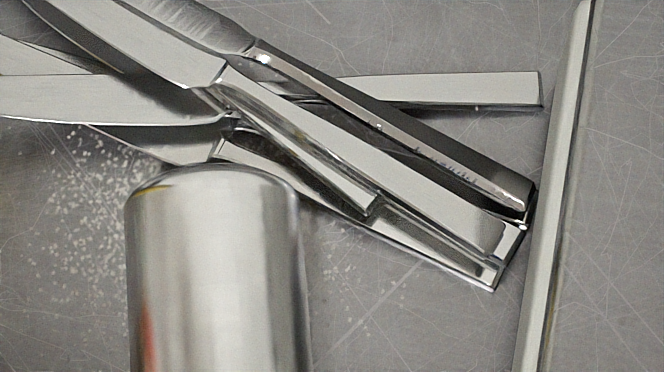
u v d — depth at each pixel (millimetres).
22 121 625
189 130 613
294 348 542
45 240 610
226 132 617
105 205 613
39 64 622
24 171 618
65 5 593
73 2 594
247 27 635
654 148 510
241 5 637
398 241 598
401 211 601
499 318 596
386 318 597
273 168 606
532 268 547
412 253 599
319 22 634
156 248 544
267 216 550
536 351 514
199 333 530
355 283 601
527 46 629
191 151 611
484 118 620
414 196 581
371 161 584
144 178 616
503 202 590
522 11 634
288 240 555
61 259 607
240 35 604
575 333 492
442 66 627
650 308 494
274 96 588
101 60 621
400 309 598
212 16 606
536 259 531
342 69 628
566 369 489
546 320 498
